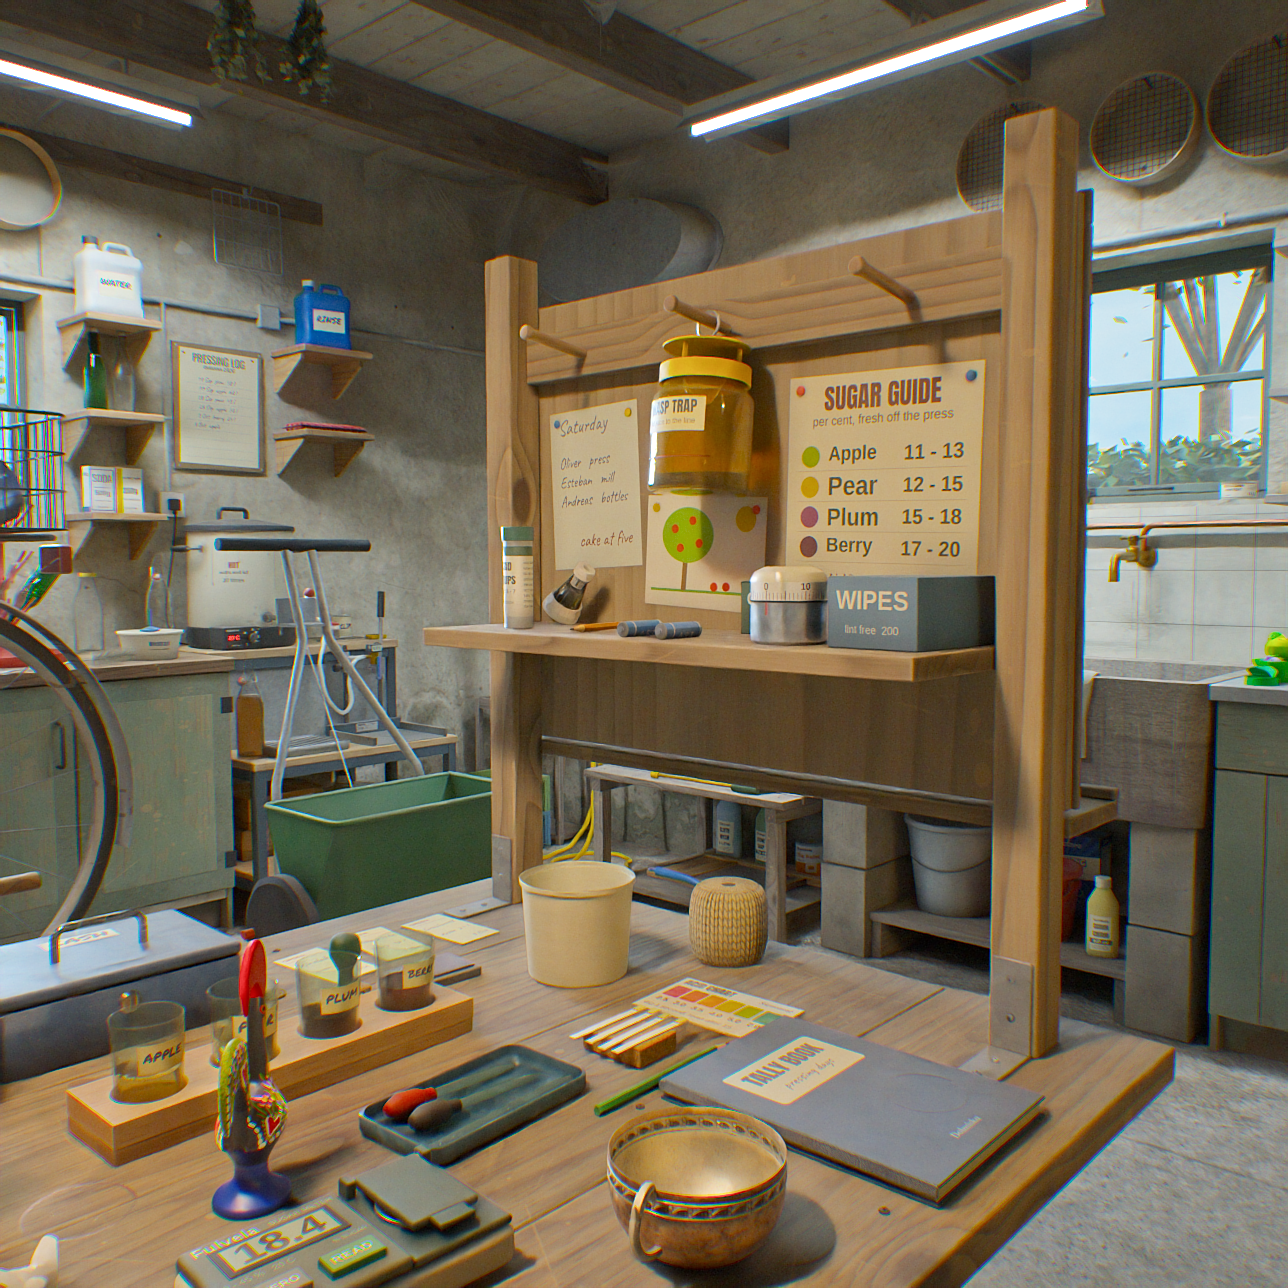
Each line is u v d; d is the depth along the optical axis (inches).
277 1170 28.81
